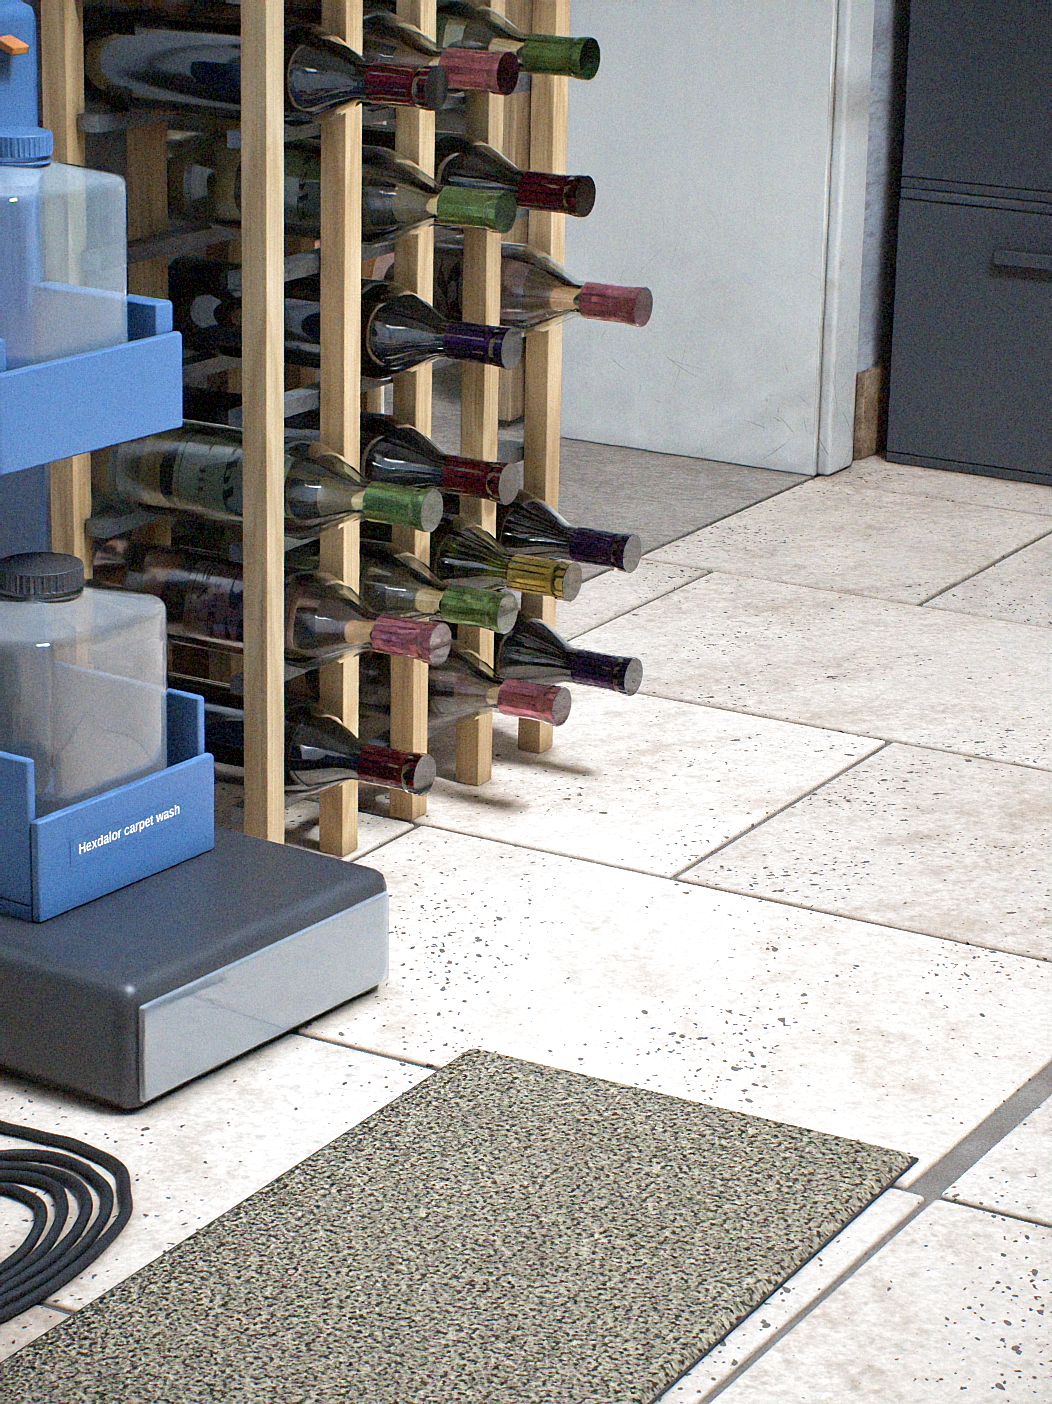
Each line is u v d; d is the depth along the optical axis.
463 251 2.697
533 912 2.549
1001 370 3.820
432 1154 2.132
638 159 3.858
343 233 2.509
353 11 2.468
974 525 3.655
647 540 3.571
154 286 2.611
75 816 2.269
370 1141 2.148
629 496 3.746
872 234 3.881
